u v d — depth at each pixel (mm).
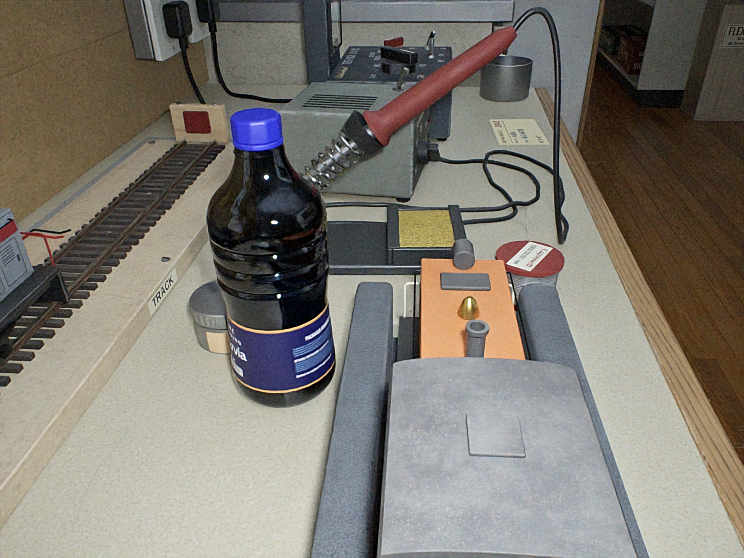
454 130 783
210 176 616
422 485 168
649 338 410
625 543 154
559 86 435
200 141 691
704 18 3217
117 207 545
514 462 173
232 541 284
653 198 2456
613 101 3623
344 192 602
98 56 691
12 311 345
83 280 439
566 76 1657
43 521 295
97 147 695
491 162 680
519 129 779
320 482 311
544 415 189
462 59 428
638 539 219
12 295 358
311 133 577
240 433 341
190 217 536
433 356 253
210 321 386
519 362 211
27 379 356
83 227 515
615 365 385
